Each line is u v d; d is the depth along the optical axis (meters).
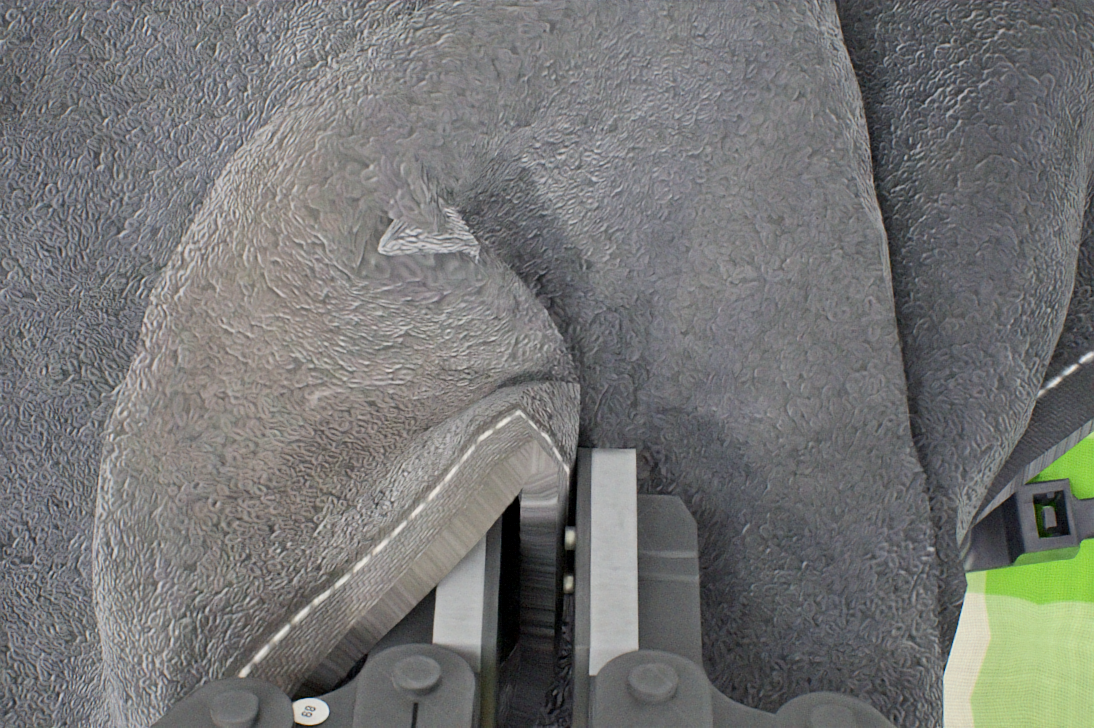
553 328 0.331
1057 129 0.341
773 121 0.337
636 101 0.330
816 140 0.337
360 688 0.296
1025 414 0.341
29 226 0.367
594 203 0.336
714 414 0.339
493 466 0.310
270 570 0.317
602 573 0.313
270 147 0.317
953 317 0.340
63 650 0.353
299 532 0.321
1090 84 0.344
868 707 0.294
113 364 0.362
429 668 0.296
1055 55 0.341
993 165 0.340
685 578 0.319
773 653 0.328
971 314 0.339
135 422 0.324
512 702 0.334
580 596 0.309
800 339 0.335
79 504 0.358
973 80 0.344
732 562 0.335
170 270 0.324
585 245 0.338
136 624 0.320
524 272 0.338
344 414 0.324
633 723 0.292
